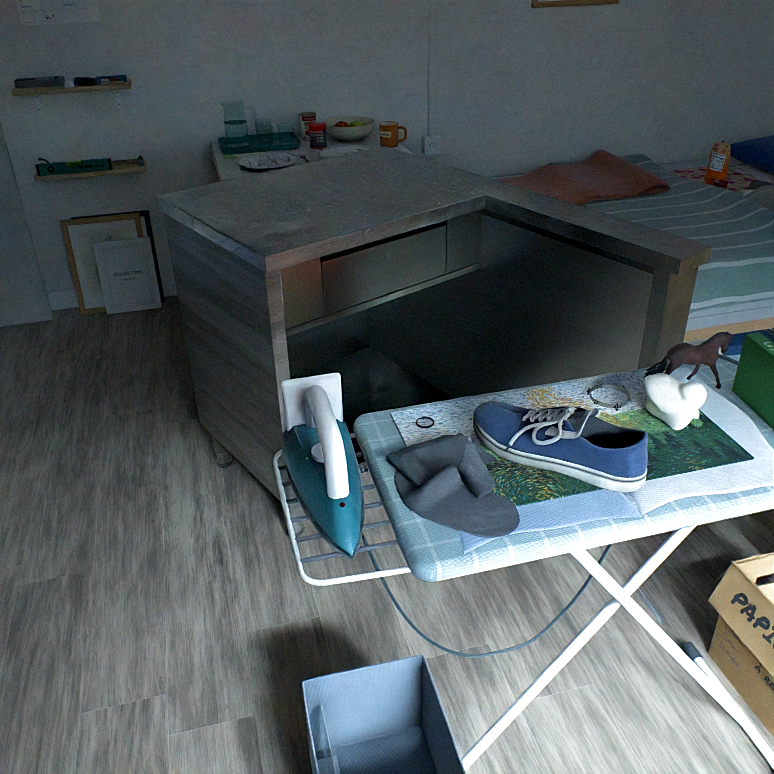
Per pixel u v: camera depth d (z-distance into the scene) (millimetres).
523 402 1292
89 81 3083
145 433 2737
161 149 3408
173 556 2202
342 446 1021
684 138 4065
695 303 2669
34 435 2739
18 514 2372
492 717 1740
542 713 1747
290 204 2069
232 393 2203
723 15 3783
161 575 2138
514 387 2288
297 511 2213
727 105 4034
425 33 3457
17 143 3246
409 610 2014
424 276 2106
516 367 2251
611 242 1829
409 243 2023
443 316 2447
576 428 1081
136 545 2244
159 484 2486
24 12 3018
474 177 2254
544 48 3632
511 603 2028
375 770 1631
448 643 1920
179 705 1781
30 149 3270
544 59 3658
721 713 1738
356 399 2554
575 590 2063
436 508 1061
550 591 2062
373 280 1996
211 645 1928
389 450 1188
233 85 3355
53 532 2298
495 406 1185
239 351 2056
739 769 1624
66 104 3221
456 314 2391
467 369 2440
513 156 3862
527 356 2198
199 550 2221
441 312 2448
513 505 1064
